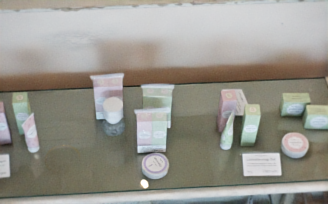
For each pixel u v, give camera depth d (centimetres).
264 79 204.3
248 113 168.3
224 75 201.5
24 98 169.9
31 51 187.3
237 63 197.8
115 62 193.4
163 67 196.6
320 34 191.1
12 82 196.5
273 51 195.0
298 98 180.9
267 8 181.7
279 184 171.6
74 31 182.7
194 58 194.7
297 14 184.3
